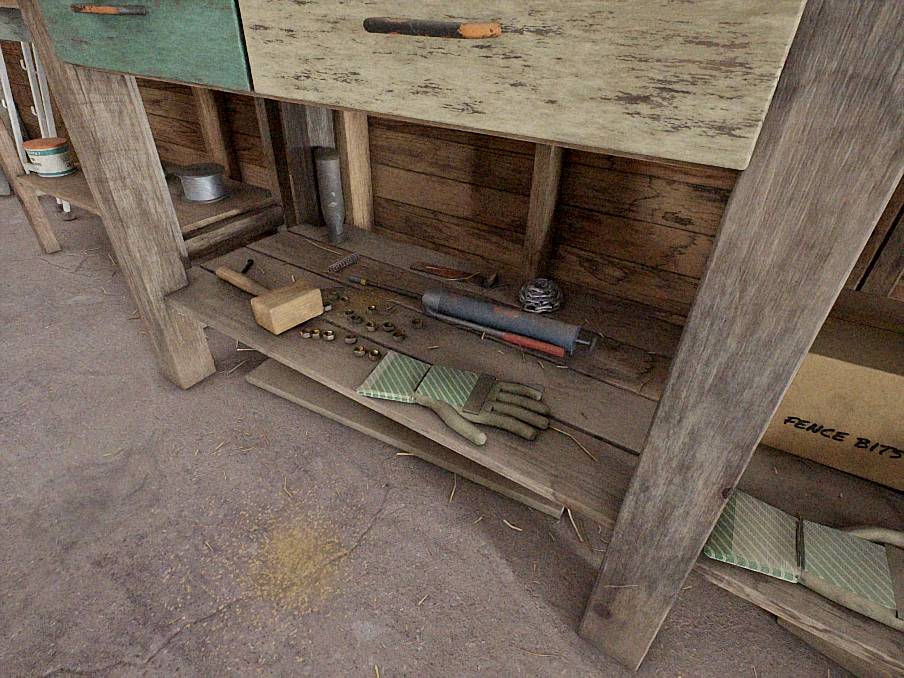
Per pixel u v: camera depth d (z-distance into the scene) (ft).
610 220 3.714
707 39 1.072
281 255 4.072
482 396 2.555
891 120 0.984
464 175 4.244
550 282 3.513
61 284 5.276
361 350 2.946
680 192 3.367
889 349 2.145
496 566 2.751
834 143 1.049
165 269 3.455
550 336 2.948
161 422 3.621
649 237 3.613
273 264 3.935
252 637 2.427
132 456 3.352
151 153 3.750
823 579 1.786
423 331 3.189
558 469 2.275
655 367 2.920
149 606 2.540
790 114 1.066
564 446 2.392
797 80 1.035
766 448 2.405
